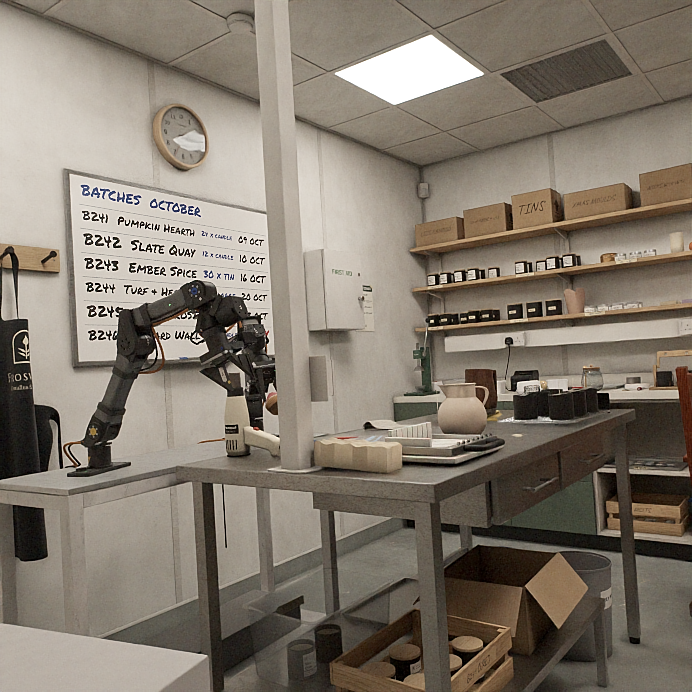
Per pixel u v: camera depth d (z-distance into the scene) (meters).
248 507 3.330
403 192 4.749
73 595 1.537
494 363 4.634
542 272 4.146
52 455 2.526
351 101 3.644
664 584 3.126
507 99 3.750
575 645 2.408
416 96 3.623
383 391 4.378
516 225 4.261
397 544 4.080
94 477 1.701
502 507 1.604
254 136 3.538
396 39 2.971
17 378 2.289
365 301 4.270
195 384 3.107
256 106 3.566
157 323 1.713
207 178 3.250
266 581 2.571
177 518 2.973
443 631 1.339
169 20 2.696
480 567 2.290
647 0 2.765
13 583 1.732
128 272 2.830
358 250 4.250
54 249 2.563
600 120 4.174
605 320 4.175
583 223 4.054
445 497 1.320
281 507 3.523
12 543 1.737
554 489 1.894
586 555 2.601
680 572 3.277
